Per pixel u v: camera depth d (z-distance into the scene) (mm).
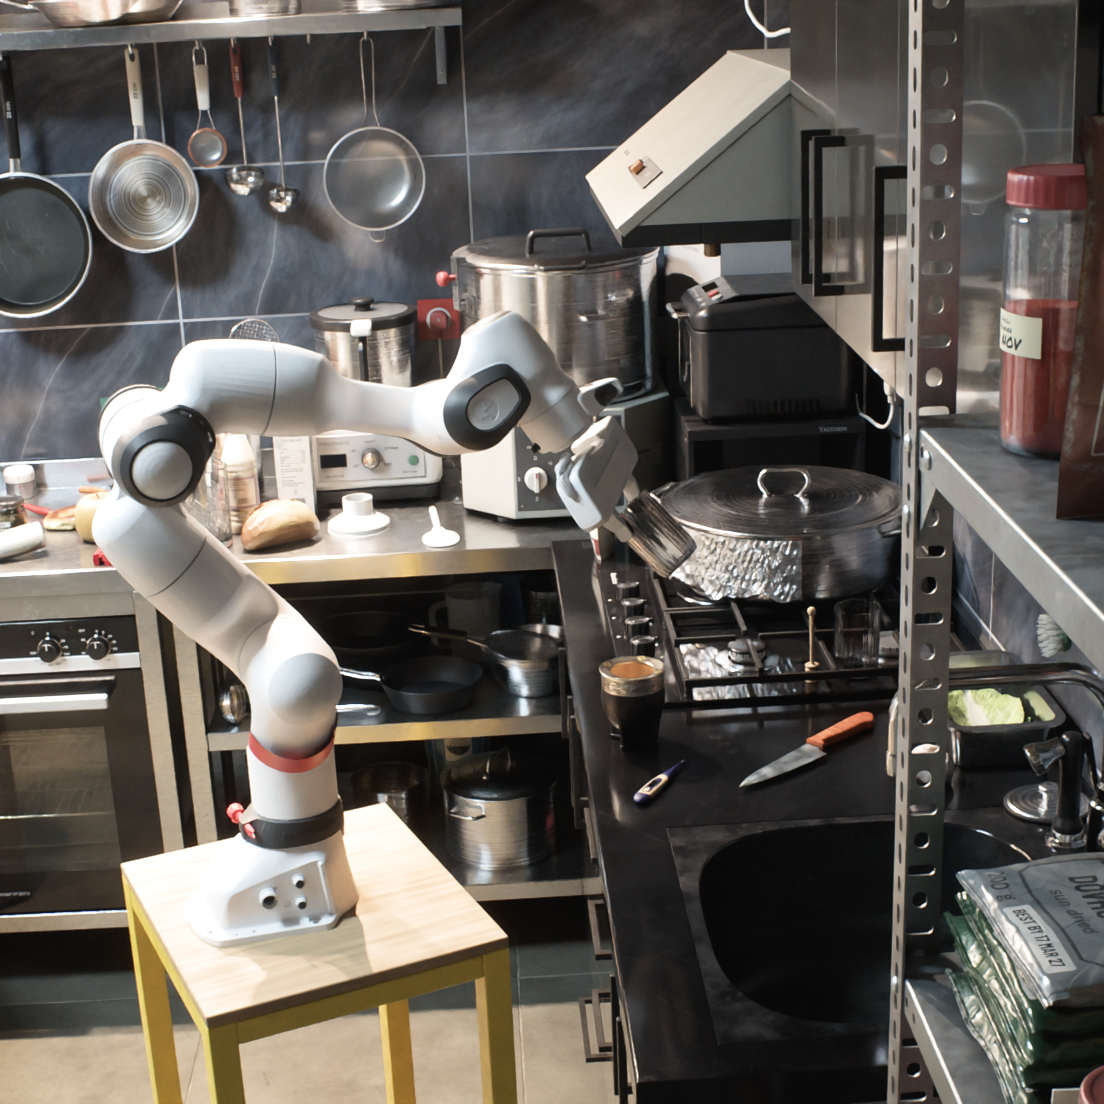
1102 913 1215
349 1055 3328
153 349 3764
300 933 2300
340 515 3454
